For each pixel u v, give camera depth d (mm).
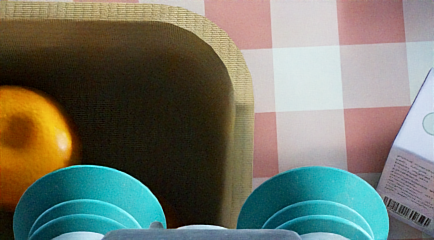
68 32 562
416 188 526
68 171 267
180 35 556
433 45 613
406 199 549
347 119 604
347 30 617
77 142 563
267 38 617
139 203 270
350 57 613
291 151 600
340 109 606
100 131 601
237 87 542
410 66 611
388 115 604
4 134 559
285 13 620
